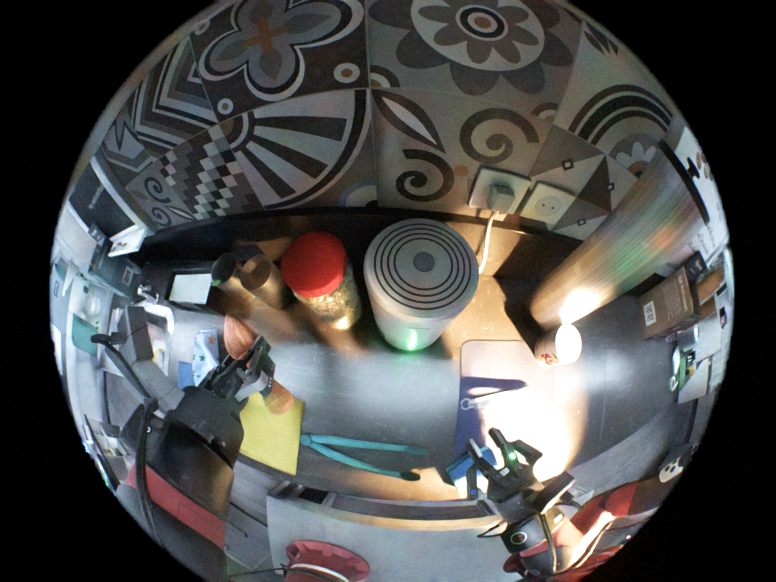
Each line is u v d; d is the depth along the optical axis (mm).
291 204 379
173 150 196
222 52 77
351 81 172
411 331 306
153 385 89
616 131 125
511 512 170
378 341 483
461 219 375
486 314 502
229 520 610
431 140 249
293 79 158
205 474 76
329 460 387
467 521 317
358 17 86
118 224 304
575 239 370
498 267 496
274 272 426
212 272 422
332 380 452
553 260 432
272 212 387
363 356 471
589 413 393
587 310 310
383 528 293
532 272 496
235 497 909
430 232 298
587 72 73
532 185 284
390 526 303
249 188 330
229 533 473
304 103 195
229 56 90
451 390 444
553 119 168
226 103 161
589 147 179
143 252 475
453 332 488
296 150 267
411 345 388
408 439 408
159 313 495
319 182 331
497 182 289
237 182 312
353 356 471
